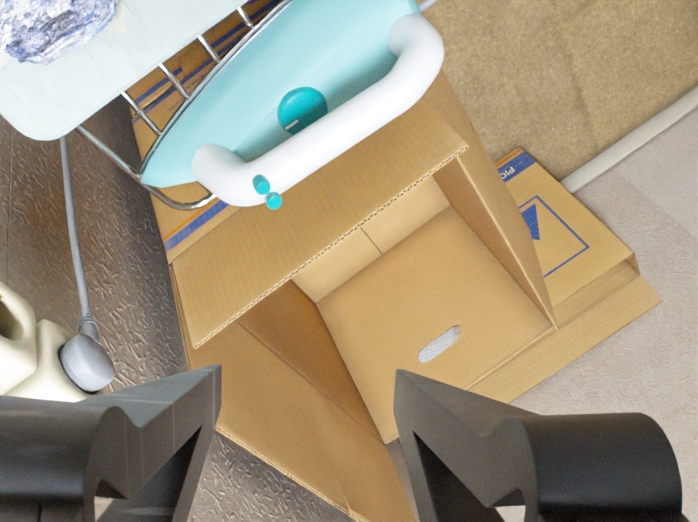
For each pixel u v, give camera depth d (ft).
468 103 5.803
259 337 3.061
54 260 2.127
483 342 3.898
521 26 5.533
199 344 2.253
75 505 0.270
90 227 2.566
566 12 5.595
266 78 1.841
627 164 6.470
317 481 2.659
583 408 5.290
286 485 2.749
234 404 2.406
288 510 2.598
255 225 2.497
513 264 3.497
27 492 0.270
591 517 0.277
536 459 0.284
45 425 0.282
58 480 0.271
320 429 3.057
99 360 1.549
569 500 0.280
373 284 4.575
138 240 2.976
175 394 0.415
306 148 1.702
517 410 0.403
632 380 5.233
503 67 5.708
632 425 0.300
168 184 1.966
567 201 5.610
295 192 2.491
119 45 1.802
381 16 1.789
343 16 1.793
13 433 0.279
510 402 5.613
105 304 2.273
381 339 4.278
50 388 1.439
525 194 5.862
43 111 1.833
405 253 4.587
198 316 2.335
